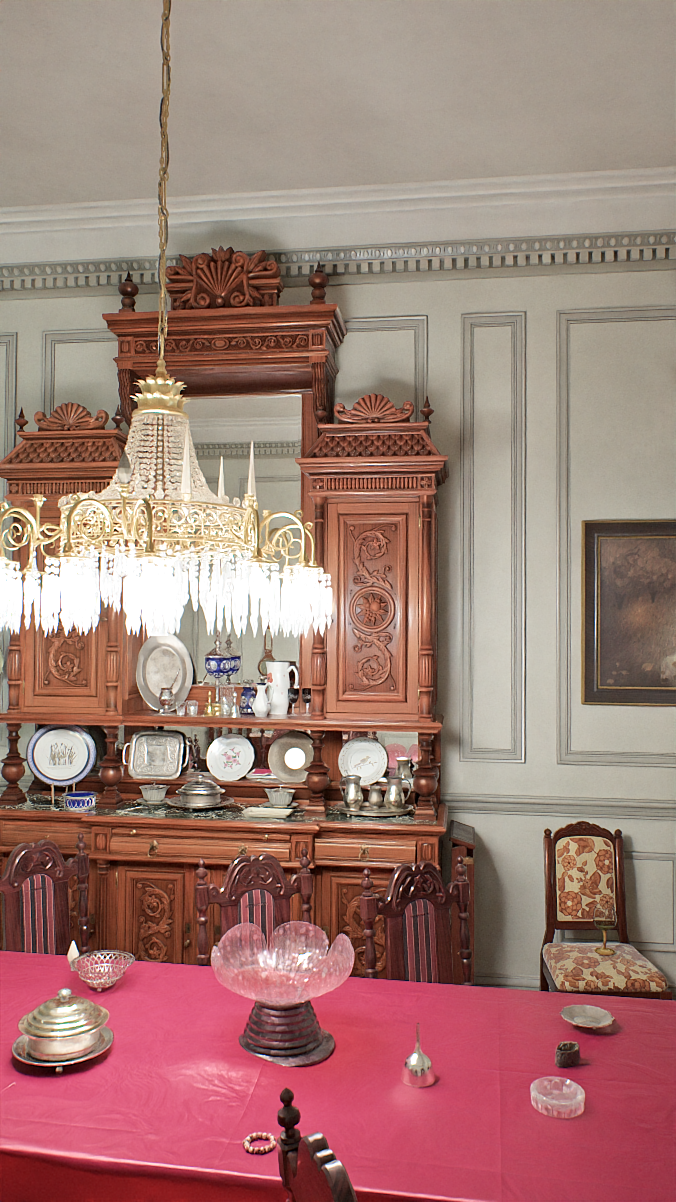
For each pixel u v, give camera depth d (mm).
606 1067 2299
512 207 4370
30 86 3558
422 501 4073
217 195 4432
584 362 4423
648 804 4289
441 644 4476
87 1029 2290
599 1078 2242
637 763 4317
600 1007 2664
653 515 4355
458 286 4521
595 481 4398
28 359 4826
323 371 4219
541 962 4161
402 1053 2366
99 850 4048
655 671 4318
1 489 4823
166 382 2442
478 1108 2097
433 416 4517
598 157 4061
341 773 4385
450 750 4453
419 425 4105
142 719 4203
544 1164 1879
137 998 2704
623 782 4335
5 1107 2086
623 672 4339
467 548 4465
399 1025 2531
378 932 3988
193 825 3961
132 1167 1870
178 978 2861
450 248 4466
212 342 4303
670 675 4309
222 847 3952
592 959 3885
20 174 4252
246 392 4546
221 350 4304
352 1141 1958
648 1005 2679
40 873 3445
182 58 3376
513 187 4259
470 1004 2679
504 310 4485
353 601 4140
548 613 4409
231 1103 2105
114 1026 2513
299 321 4226
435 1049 2390
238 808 4231
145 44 3297
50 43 3295
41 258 4751
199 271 4284
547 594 4413
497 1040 2445
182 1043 2398
